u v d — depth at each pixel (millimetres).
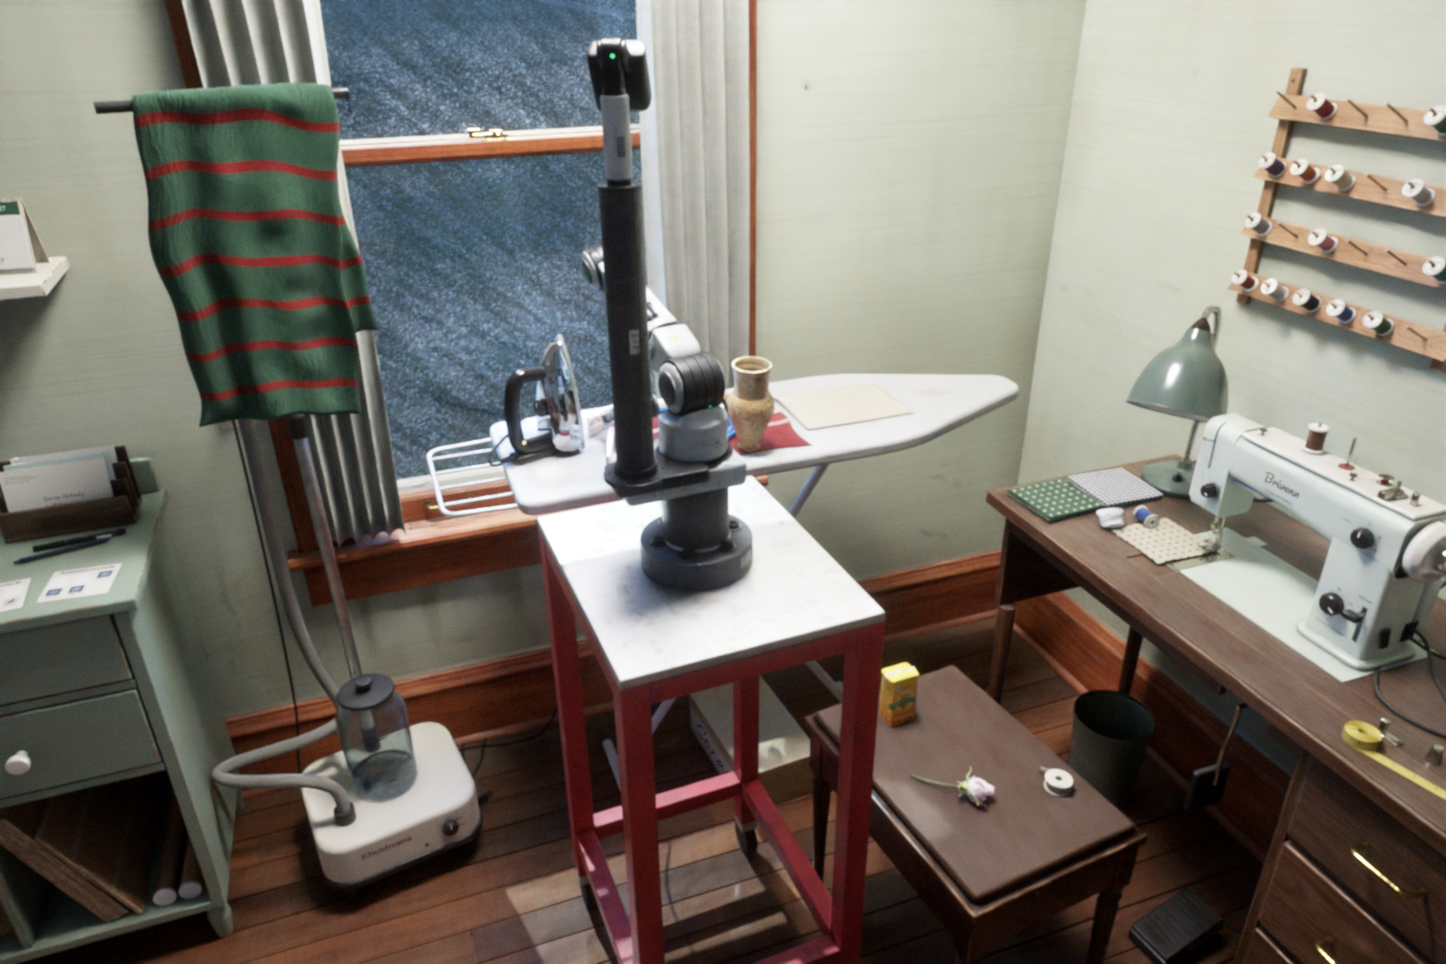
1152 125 2107
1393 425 1716
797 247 2238
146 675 1687
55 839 1801
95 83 1672
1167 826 2211
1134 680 2425
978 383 2191
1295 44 1772
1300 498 1534
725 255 2103
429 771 2140
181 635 1953
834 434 1957
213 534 2058
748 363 1847
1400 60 1607
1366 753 1321
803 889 1818
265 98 1488
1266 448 1586
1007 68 2231
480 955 1937
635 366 1277
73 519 1786
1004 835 1593
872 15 2074
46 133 1678
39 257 1702
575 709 1802
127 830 1995
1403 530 1383
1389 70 1625
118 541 1771
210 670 2183
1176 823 2219
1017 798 1664
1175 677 2318
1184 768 2314
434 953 1943
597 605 1420
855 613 1397
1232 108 1915
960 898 1511
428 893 2068
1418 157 1604
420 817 2027
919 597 2806
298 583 2167
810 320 2329
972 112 2247
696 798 2019
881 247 2312
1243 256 1945
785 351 2341
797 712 2557
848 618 1386
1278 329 1898
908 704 1814
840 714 1854
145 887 1949
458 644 2372
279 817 2260
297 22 1694
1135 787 2316
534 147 1986
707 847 2167
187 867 1956
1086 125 2290
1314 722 1377
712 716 2365
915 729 1816
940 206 2320
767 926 1988
